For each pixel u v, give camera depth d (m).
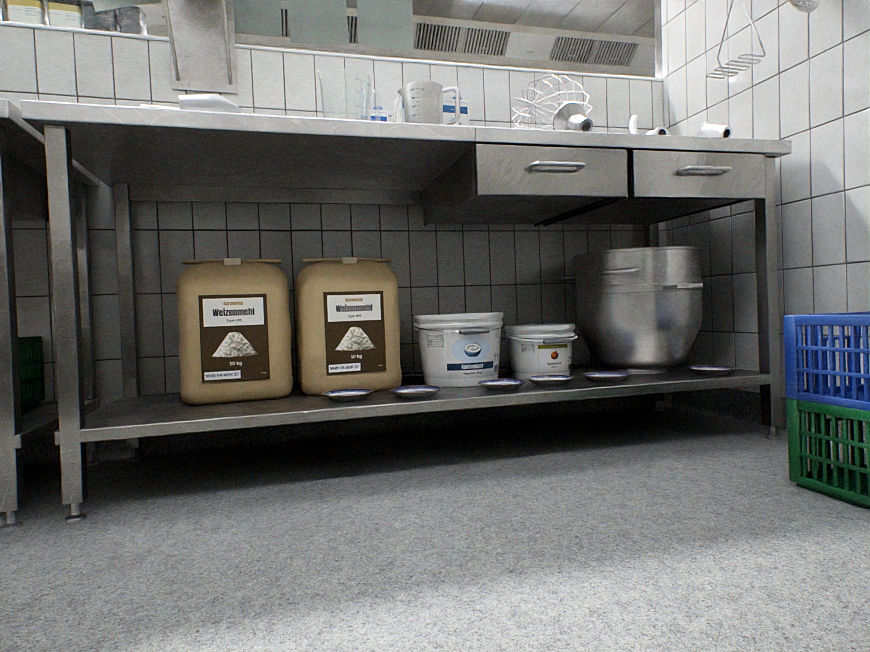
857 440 1.191
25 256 1.796
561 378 1.771
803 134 1.785
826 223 1.723
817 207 1.749
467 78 2.171
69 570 1.031
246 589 0.926
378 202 2.019
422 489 1.404
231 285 1.581
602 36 6.211
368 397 1.591
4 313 1.243
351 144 1.474
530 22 5.885
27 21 1.989
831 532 1.074
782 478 1.400
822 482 1.273
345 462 1.688
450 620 0.809
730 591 0.867
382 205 2.088
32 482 1.622
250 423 1.375
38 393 1.696
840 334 1.214
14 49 1.788
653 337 1.804
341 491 1.413
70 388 1.276
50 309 1.816
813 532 1.075
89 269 1.794
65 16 2.022
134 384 1.809
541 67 6.319
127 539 1.163
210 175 1.742
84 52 1.837
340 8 2.139
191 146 1.448
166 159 1.557
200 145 1.442
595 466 1.551
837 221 1.690
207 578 0.972
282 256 1.996
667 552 1.005
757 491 1.310
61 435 1.272
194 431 1.342
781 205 1.870
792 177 1.826
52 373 1.817
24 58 1.795
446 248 2.152
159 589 0.941
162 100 1.895
